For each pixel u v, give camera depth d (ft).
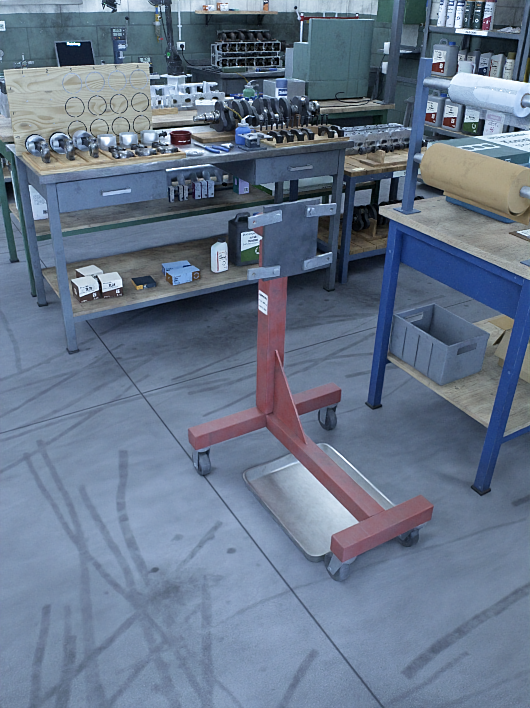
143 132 9.866
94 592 5.978
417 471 7.610
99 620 5.710
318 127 10.751
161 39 18.582
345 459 7.549
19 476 7.363
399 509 6.165
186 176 13.750
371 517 6.064
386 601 5.967
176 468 7.564
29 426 8.201
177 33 18.945
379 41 20.594
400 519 6.047
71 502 7.019
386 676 5.295
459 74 6.117
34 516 6.815
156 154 9.249
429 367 7.832
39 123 9.220
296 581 6.155
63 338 10.248
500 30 15.048
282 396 7.214
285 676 5.281
